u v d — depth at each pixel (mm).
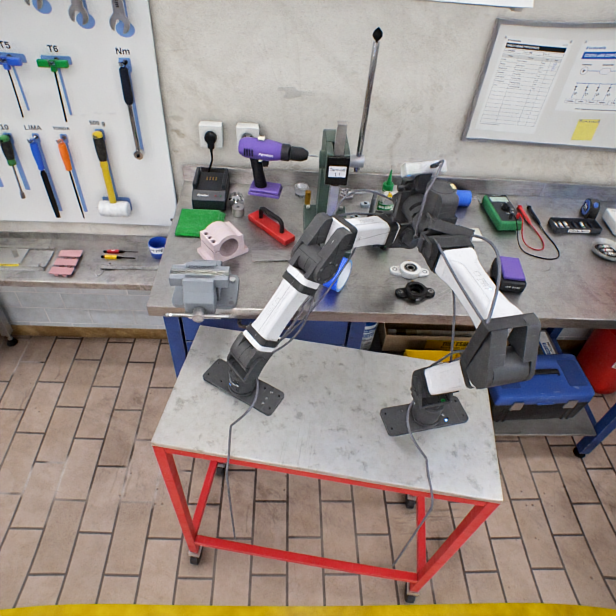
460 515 1795
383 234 1068
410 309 1288
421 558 1488
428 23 1346
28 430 1933
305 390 1146
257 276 1347
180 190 1731
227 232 1342
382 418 1097
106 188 1651
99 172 1649
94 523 1693
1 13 1296
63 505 1730
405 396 1152
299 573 1621
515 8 988
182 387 1133
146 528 1695
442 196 878
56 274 1721
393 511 1793
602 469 1957
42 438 1912
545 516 1805
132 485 1803
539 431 1862
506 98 1493
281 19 1336
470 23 1346
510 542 1730
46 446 1889
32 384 2091
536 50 1388
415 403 1050
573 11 1330
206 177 1595
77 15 1295
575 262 1479
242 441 1043
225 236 1329
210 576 1597
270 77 1452
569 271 1446
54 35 1330
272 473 1870
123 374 2159
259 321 1032
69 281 1713
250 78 1453
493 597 1596
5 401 2020
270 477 1858
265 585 1588
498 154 1647
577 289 1388
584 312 1320
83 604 1511
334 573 1628
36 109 1481
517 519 1793
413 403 1117
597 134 1581
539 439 2046
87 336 2294
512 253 1492
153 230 1858
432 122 1562
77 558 1606
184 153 1628
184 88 1471
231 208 1577
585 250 1528
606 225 1642
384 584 1611
